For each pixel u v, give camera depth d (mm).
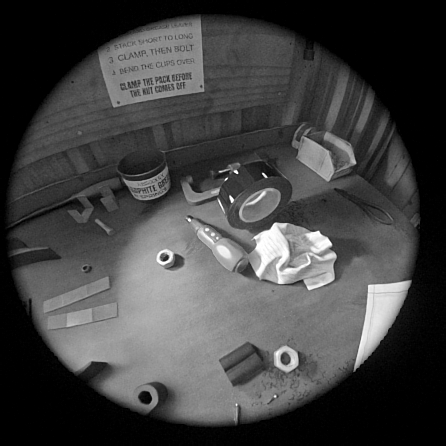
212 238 327
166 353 248
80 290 310
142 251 363
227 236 376
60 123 338
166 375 229
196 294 303
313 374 217
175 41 310
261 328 264
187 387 219
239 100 449
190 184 468
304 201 427
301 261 311
